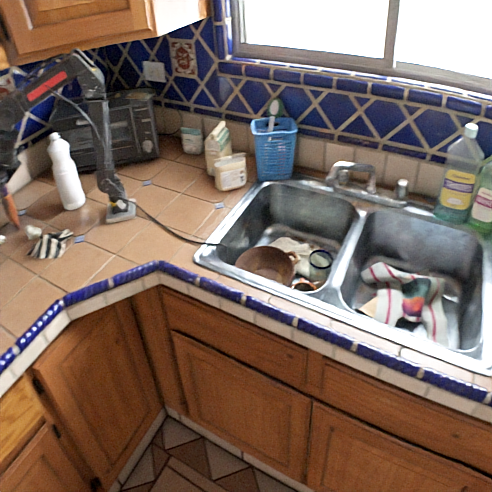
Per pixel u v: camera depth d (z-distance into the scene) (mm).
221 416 1392
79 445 1176
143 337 1373
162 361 1403
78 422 1145
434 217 1169
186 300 1124
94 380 1182
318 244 1364
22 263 1084
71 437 1153
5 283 1023
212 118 1536
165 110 1635
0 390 836
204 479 1527
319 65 1274
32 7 938
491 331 841
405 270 1249
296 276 1249
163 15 1101
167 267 1052
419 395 865
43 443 1019
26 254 1113
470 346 911
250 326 1036
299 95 1304
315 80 1243
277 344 1004
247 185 1357
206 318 1111
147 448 1627
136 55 1560
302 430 1160
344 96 1232
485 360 786
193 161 1504
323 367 967
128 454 1440
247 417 1295
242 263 1214
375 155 1279
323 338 872
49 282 1025
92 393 1184
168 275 1070
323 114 1299
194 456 1597
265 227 1415
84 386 1144
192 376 1355
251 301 944
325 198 1295
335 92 1241
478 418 809
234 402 1287
